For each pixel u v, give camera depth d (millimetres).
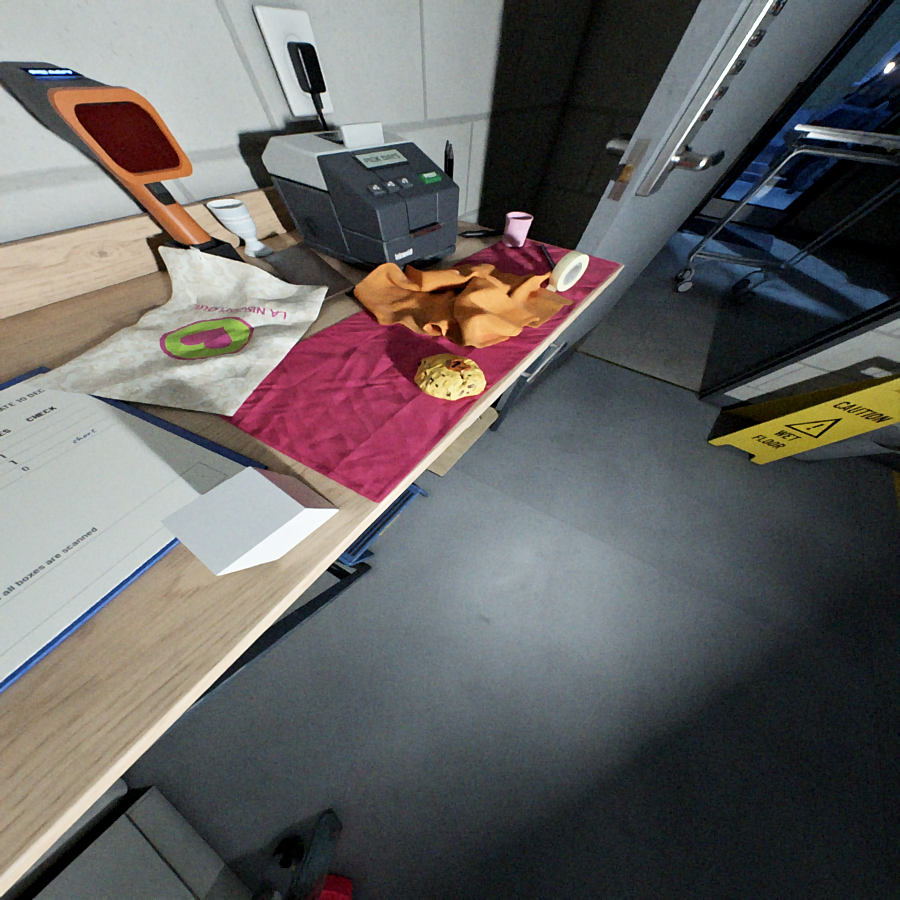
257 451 210
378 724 707
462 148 598
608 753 699
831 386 1078
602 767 685
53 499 178
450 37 438
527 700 748
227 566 125
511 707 738
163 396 229
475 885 581
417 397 248
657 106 311
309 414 231
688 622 870
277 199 391
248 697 722
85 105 174
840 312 2032
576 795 657
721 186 2830
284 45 307
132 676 136
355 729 700
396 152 295
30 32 212
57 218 274
